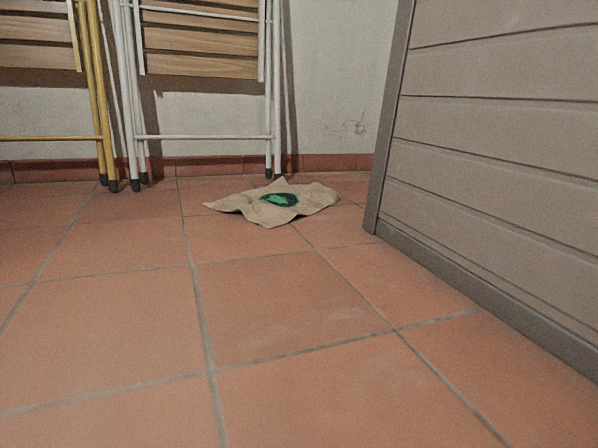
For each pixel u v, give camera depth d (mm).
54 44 840
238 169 1142
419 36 518
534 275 383
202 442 264
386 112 611
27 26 748
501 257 421
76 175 977
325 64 1103
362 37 1107
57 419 274
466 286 483
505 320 428
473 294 472
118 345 360
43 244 580
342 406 302
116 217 720
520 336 406
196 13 848
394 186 614
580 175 330
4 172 909
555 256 359
